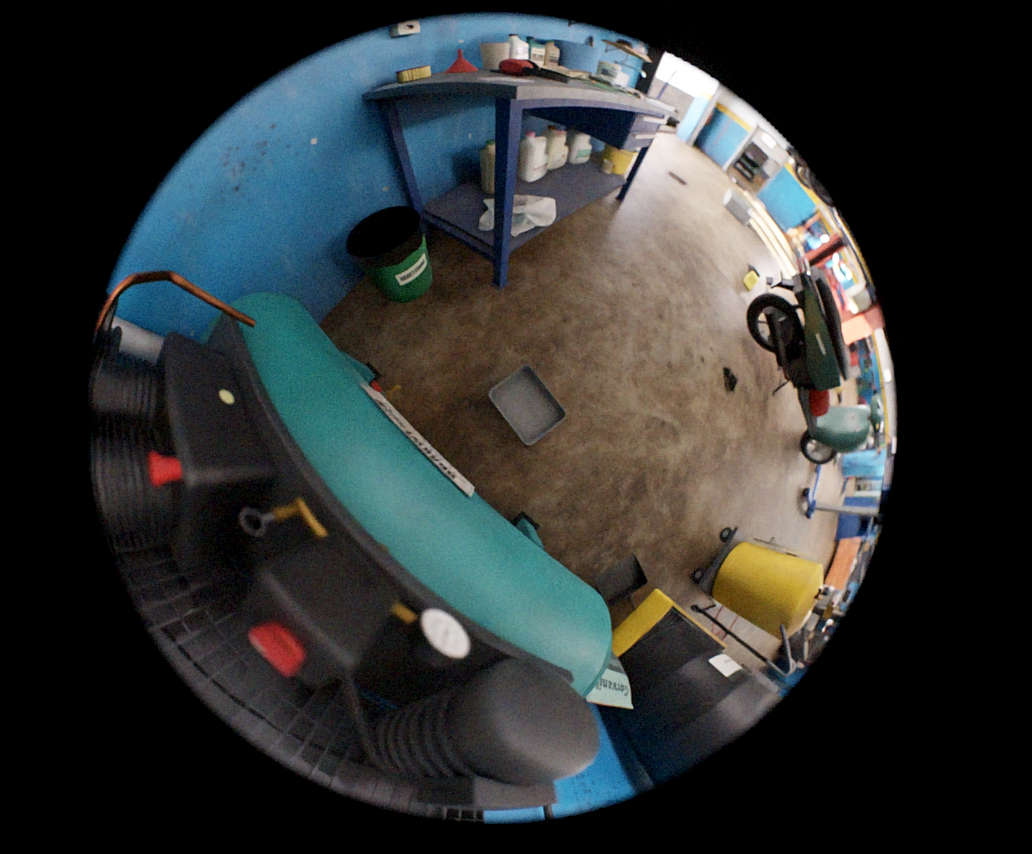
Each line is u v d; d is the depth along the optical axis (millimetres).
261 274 555
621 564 903
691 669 372
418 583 266
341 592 148
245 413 252
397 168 631
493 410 975
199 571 143
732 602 554
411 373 990
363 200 670
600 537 920
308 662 88
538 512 934
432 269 1044
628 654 673
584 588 471
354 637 116
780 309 651
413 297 1002
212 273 350
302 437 334
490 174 766
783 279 533
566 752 65
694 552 899
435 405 977
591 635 345
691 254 1089
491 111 541
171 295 223
